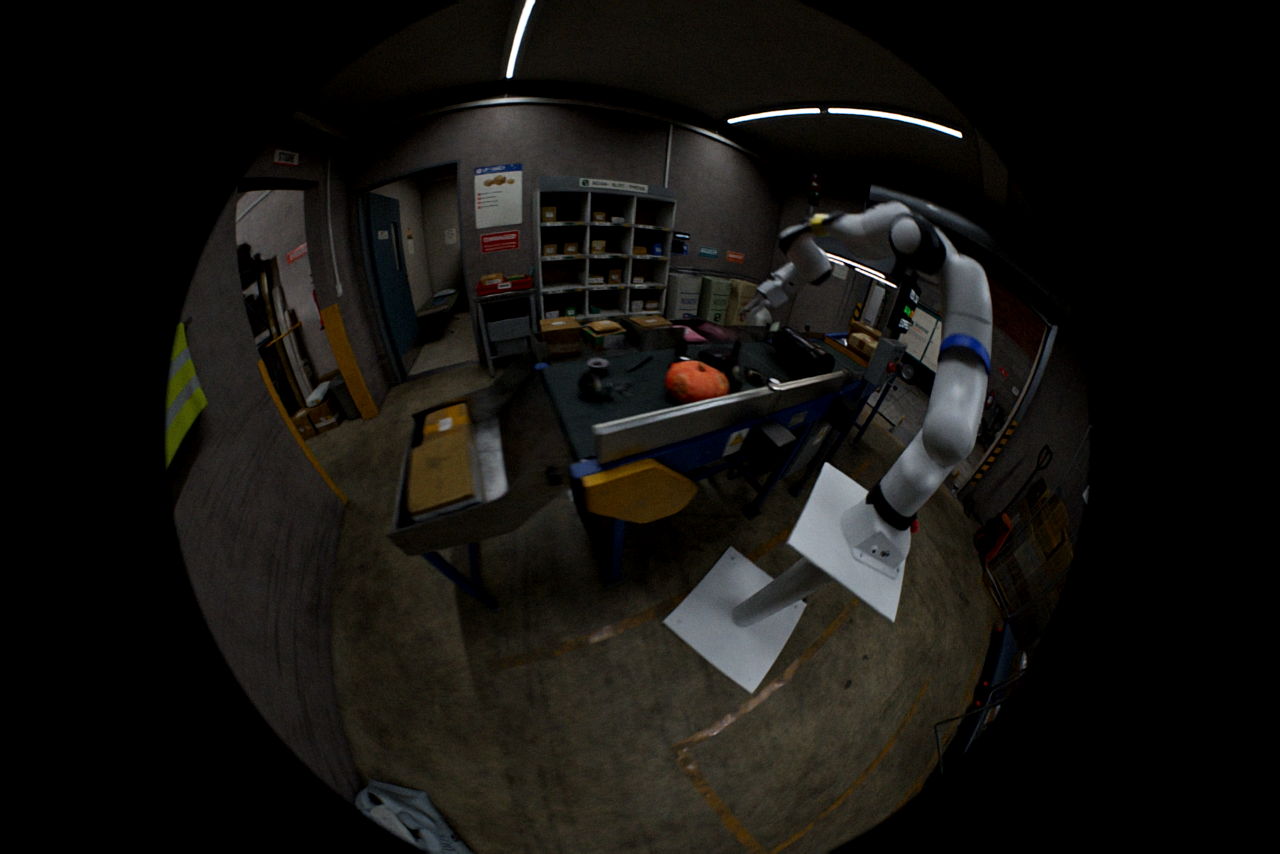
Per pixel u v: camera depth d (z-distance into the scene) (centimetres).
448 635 80.1
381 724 34.7
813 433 110.0
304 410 142.2
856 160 127.0
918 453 33.0
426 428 72.3
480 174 141.0
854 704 53.3
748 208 253.8
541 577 109.1
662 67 78.3
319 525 81.6
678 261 276.0
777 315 348.5
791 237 52.9
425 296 355.0
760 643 87.2
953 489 152.6
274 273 69.5
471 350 282.5
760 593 81.1
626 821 26.8
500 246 193.7
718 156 196.1
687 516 140.1
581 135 147.8
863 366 133.1
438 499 51.0
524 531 126.0
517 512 58.3
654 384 84.9
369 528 107.7
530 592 103.0
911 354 337.3
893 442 205.7
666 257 231.6
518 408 85.8
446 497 51.7
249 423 38.2
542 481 55.5
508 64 55.4
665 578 113.5
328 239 82.7
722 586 109.3
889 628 78.2
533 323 220.9
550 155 153.3
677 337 110.8
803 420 91.5
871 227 30.3
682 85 102.7
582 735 58.6
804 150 165.2
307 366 141.3
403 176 108.2
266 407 51.1
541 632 90.1
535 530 127.2
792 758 41.9
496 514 55.7
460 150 116.4
